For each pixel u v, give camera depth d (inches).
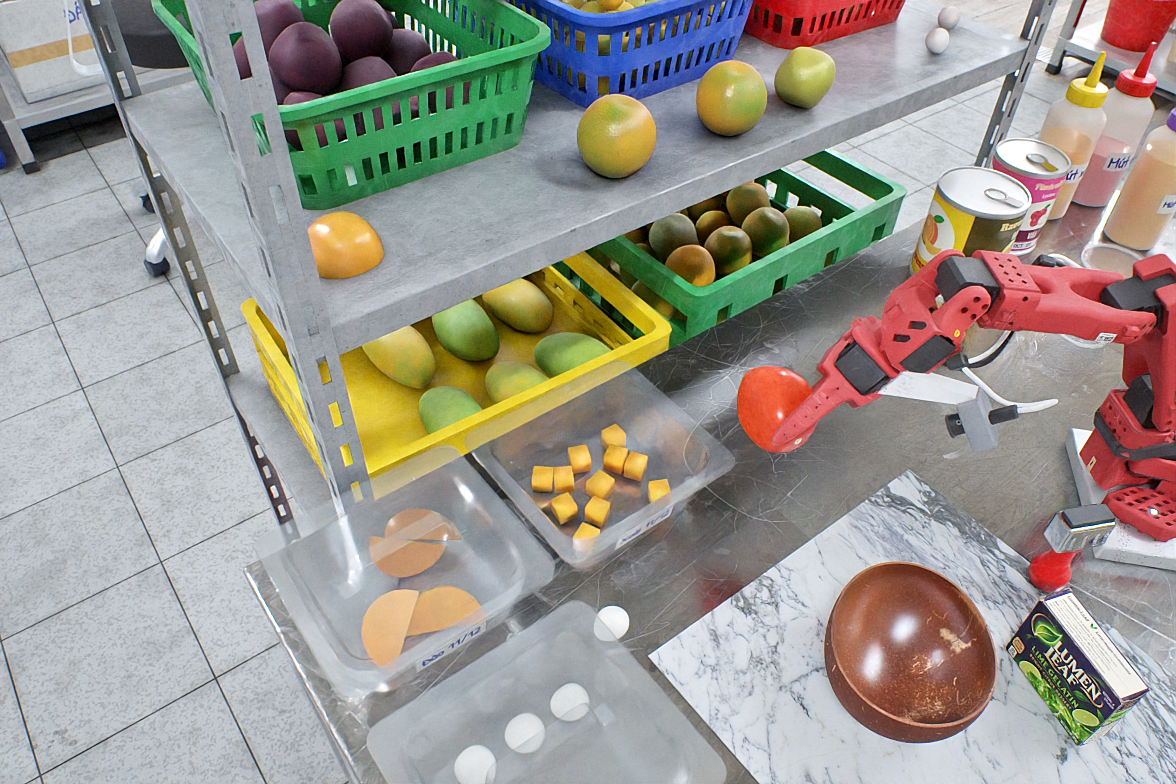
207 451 72.78
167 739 54.93
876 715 21.78
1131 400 26.73
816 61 34.13
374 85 27.39
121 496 69.13
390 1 38.65
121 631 60.42
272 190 30.86
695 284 47.55
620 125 29.64
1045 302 22.27
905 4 45.31
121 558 64.85
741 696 24.76
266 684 57.86
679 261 47.48
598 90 35.40
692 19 34.99
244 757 54.25
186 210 89.47
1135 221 40.66
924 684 24.58
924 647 25.19
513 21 32.32
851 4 40.36
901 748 23.68
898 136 114.97
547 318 48.59
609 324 47.60
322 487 42.16
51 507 68.16
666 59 37.57
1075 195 44.32
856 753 23.58
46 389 77.81
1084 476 30.14
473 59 28.91
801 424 23.67
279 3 32.33
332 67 31.18
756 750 23.62
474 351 46.66
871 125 37.04
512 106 31.70
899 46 41.19
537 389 39.46
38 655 58.88
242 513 68.17
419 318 27.43
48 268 91.04
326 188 29.30
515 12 32.06
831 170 54.10
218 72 19.07
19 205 99.91
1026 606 27.00
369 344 46.16
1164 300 22.49
